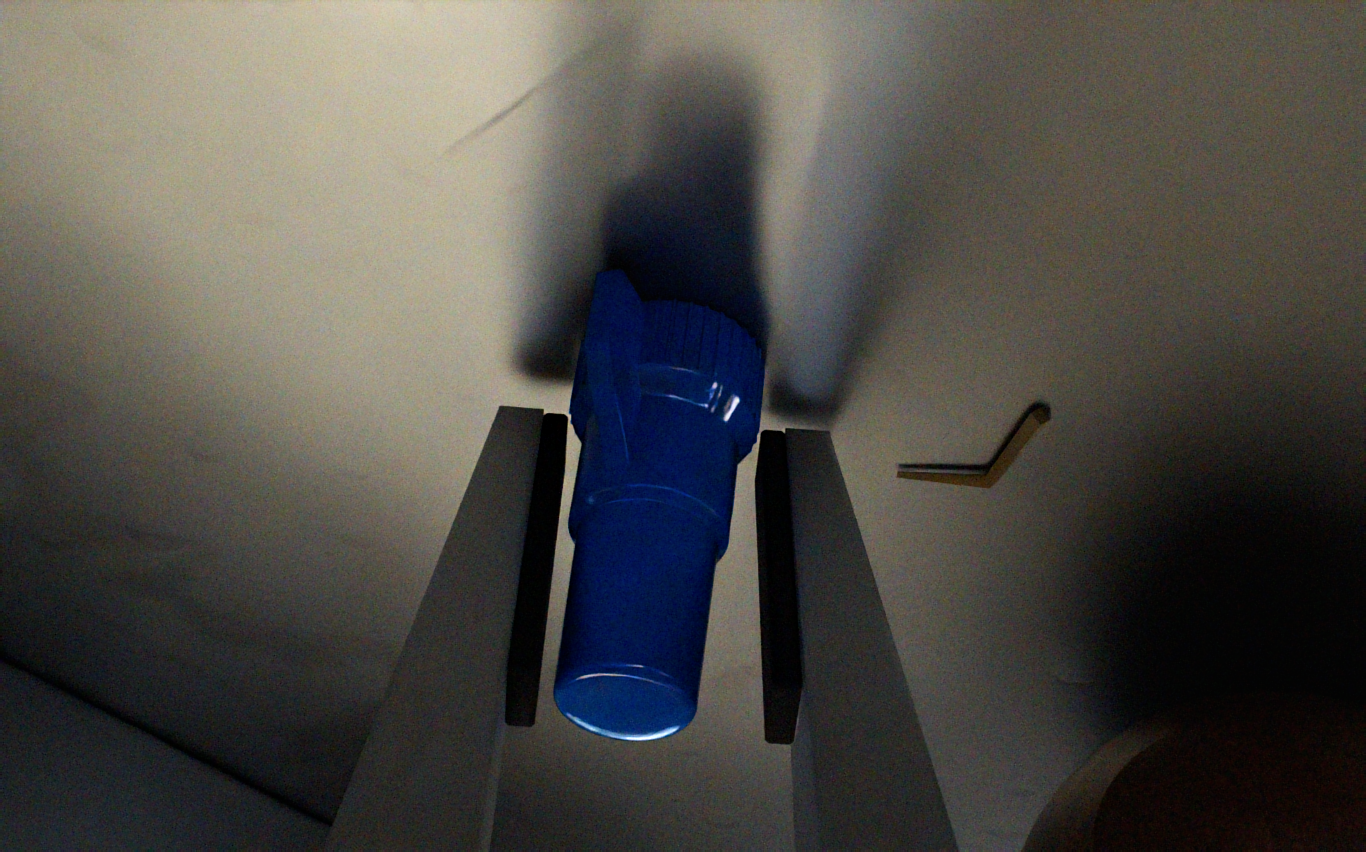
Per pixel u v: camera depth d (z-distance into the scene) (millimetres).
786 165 130
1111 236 132
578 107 127
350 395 154
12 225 142
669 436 134
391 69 126
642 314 140
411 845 103
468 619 122
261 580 178
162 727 203
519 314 144
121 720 201
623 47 123
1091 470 153
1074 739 187
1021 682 180
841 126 126
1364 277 133
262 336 149
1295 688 176
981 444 152
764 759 196
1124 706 181
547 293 142
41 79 130
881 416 150
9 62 129
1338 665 172
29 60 128
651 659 124
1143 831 143
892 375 146
